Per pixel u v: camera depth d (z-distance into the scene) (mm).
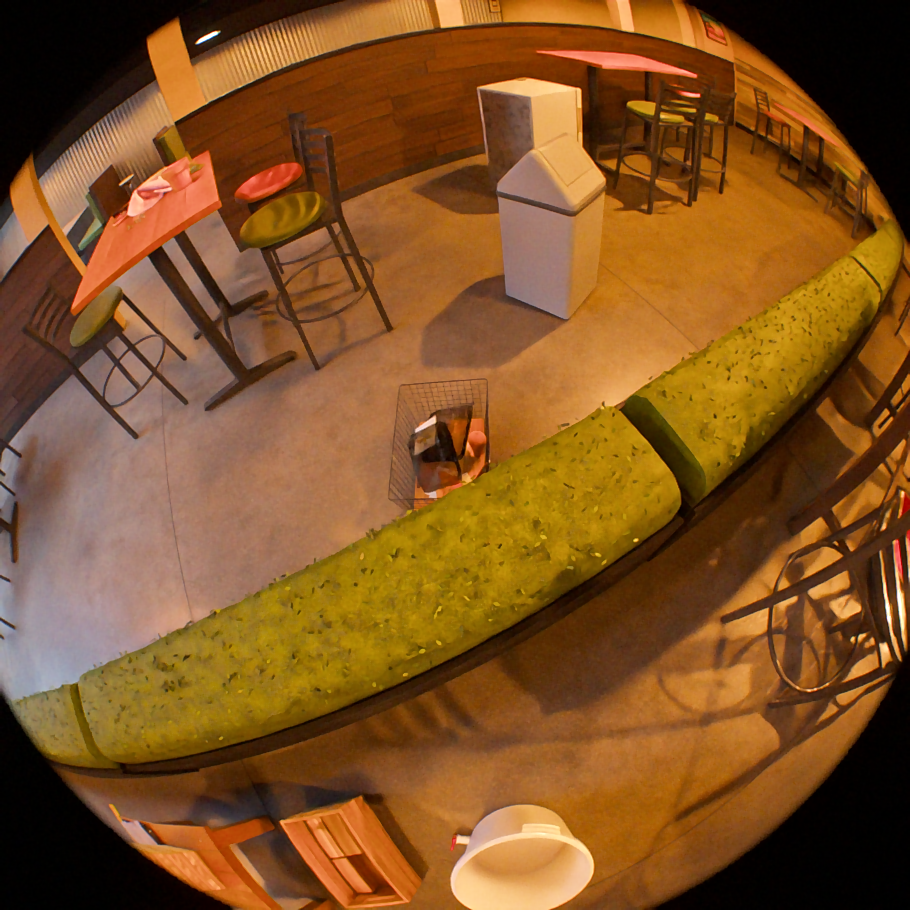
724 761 931
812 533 1262
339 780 1138
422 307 2176
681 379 977
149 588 1606
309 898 804
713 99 1649
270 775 1154
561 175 1389
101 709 725
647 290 2027
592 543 822
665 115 1804
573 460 910
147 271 3256
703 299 1949
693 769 954
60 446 2256
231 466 1866
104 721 709
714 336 1817
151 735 696
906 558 357
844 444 1398
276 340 2249
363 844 847
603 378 1788
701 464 884
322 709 798
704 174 2718
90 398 2427
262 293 2461
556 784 1046
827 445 1421
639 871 743
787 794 684
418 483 1640
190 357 2347
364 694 834
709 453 876
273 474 1805
